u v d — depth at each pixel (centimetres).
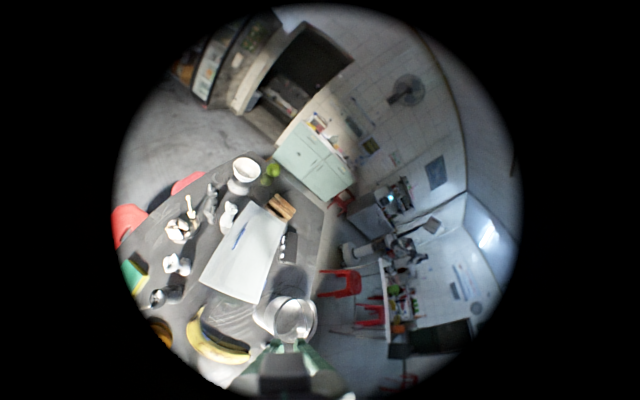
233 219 32.6
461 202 199.2
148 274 8.4
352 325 117.8
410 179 201.8
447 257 242.9
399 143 162.6
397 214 270.5
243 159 40.3
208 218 26.4
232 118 149.4
